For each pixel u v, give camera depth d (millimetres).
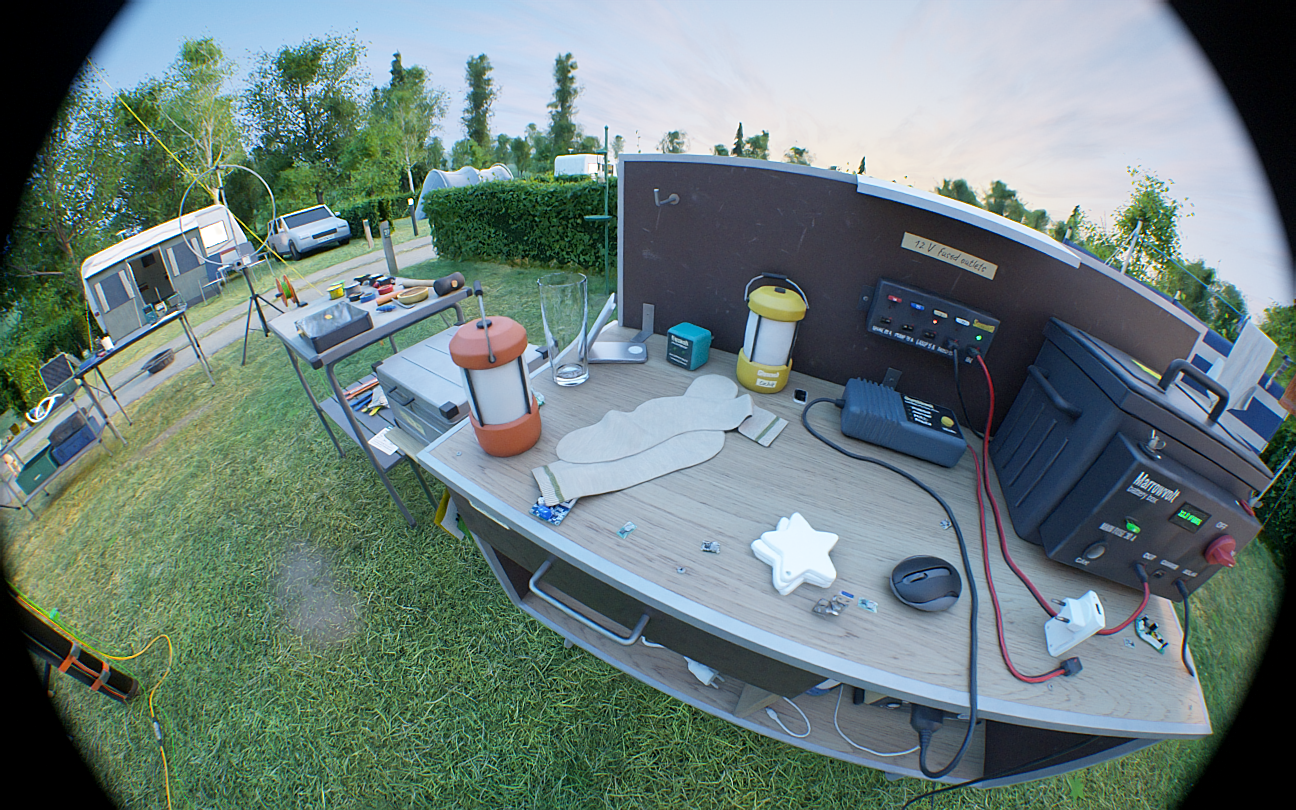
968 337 390
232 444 1313
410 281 1052
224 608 675
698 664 563
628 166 535
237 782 300
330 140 15697
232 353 2304
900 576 262
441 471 380
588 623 329
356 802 408
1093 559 202
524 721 674
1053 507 256
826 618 258
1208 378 115
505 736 636
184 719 338
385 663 720
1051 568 257
